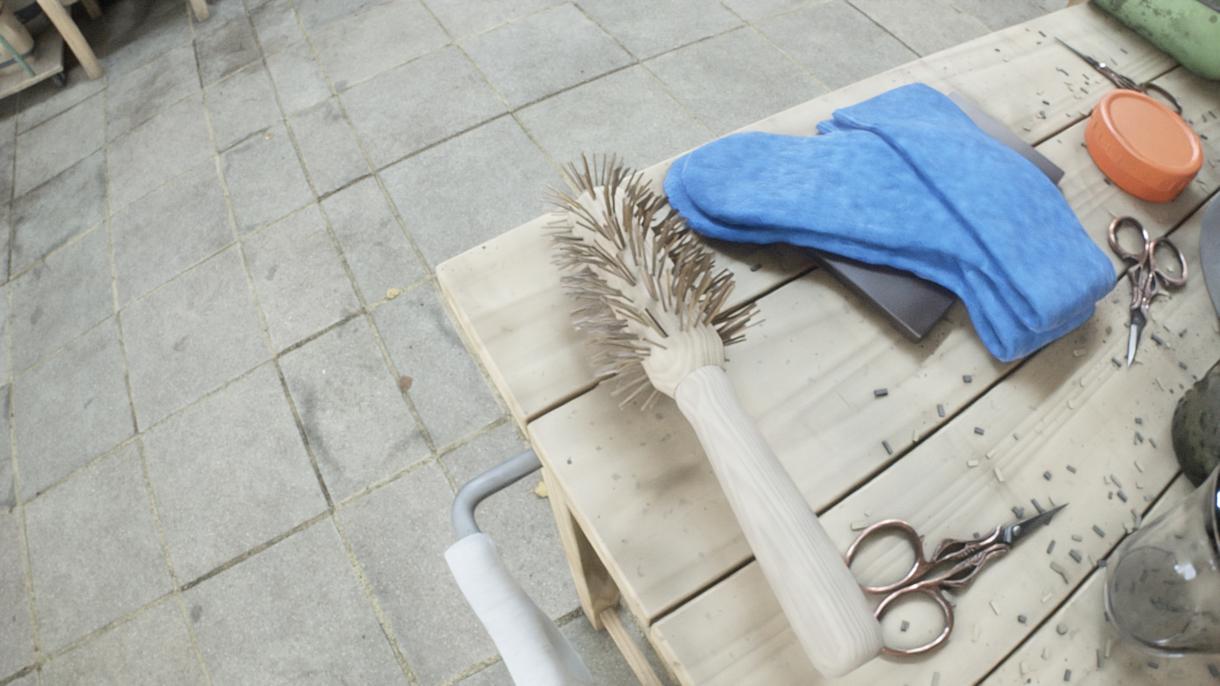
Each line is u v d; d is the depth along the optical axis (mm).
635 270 291
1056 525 278
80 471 1196
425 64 1781
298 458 1221
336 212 1520
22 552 1100
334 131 1660
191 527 1147
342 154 1615
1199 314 334
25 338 1369
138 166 1652
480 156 1592
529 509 1176
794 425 307
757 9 1891
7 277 1472
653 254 279
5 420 1253
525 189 1536
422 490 1193
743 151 374
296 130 1672
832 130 386
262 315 1383
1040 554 272
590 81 1721
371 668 1035
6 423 1249
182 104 1777
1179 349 322
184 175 1616
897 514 285
